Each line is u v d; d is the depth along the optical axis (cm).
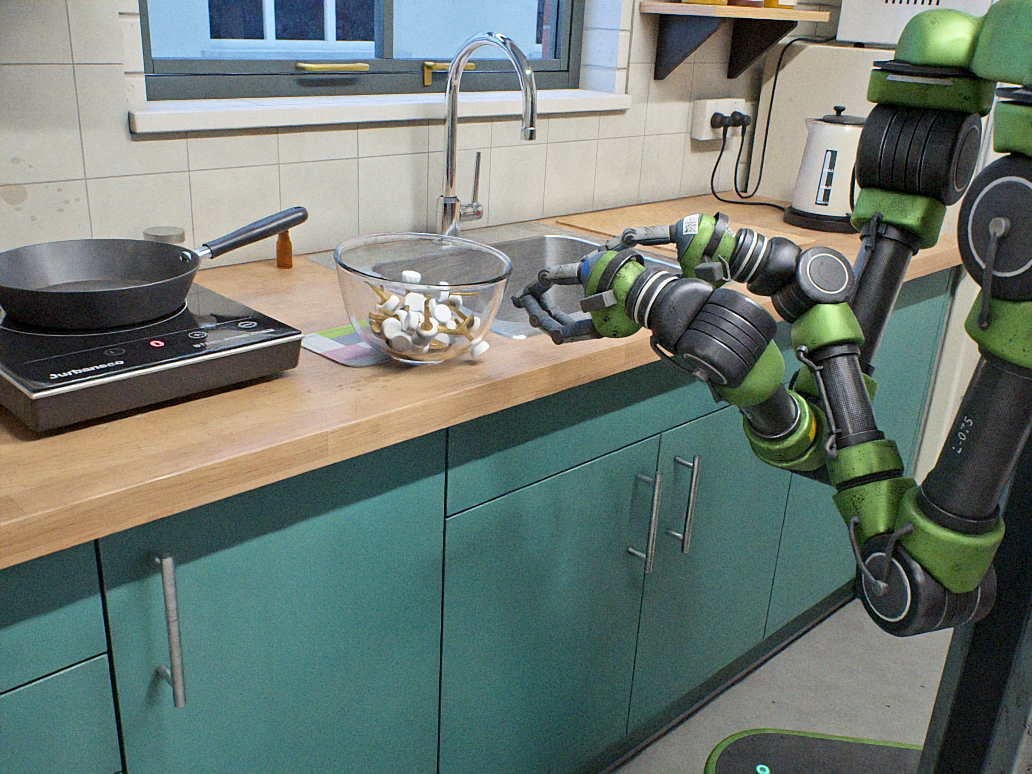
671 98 214.8
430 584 121.5
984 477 88.2
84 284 118.1
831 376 106.7
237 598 101.3
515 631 136.8
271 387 107.2
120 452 90.6
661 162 219.2
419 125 170.0
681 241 109.8
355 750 121.1
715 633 180.3
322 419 99.9
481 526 124.9
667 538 157.9
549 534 135.5
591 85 206.9
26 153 127.7
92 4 127.8
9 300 102.2
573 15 201.9
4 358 95.4
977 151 119.9
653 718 187.5
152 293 104.9
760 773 146.6
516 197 191.3
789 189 232.9
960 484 89.5
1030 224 76.0
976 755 122.0
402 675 123.0
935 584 93.0
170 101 148.0
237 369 103.9
